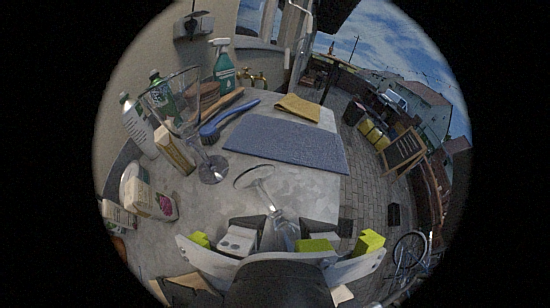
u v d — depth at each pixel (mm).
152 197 66
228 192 162
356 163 1371
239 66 465
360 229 816
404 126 1917
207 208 138
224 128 246
